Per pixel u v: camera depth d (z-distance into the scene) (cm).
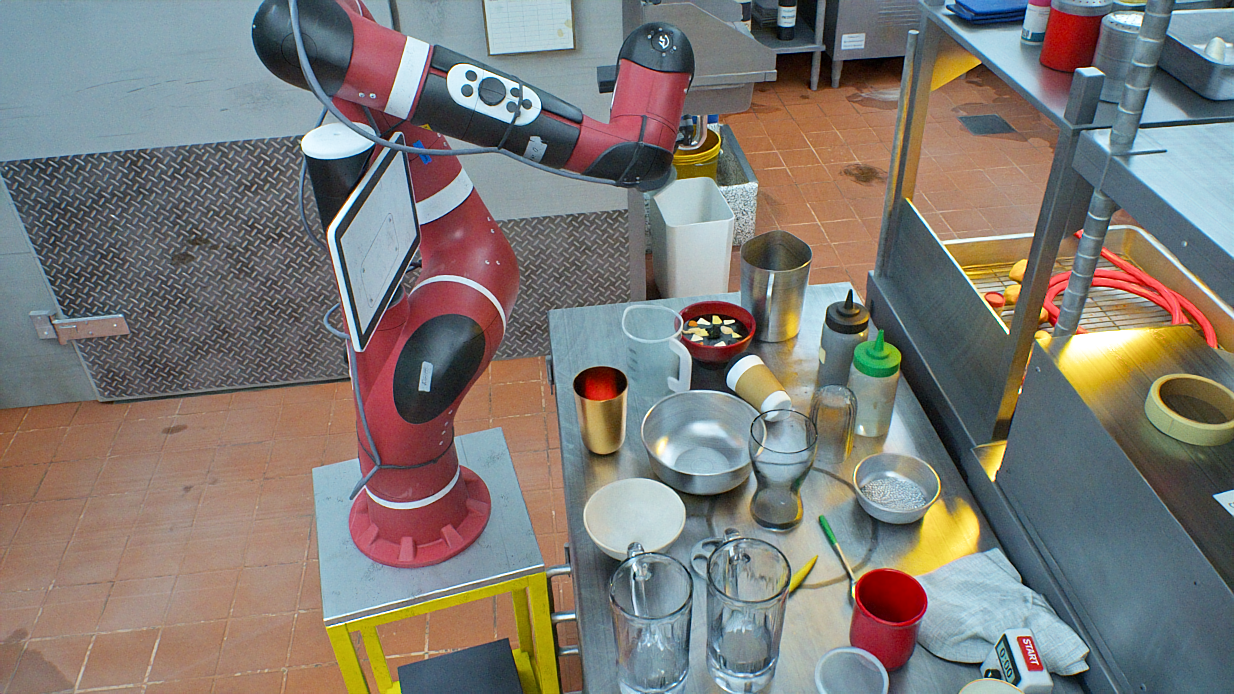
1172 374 104.2
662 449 138.7
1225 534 88.9
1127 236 170.4
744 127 436.2
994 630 109.1
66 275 262.9
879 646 105.3
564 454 140.1
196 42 230.8
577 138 110.1
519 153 111.0
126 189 250.4
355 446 272.7
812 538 125.6
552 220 275.1
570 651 170.0
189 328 277.8
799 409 146.0
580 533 127.7
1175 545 90.9
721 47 256.3
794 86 473.0
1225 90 110.6
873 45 456.0
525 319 294.3
